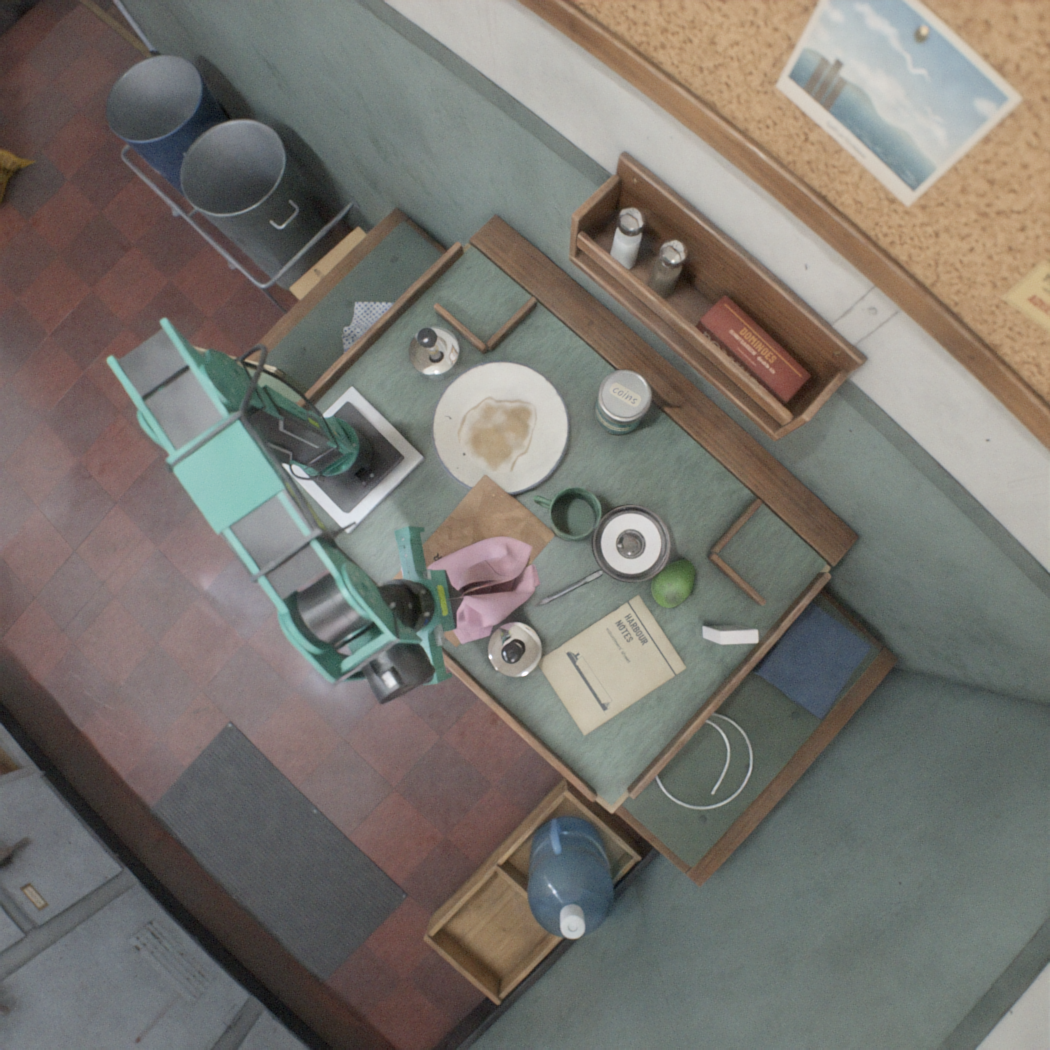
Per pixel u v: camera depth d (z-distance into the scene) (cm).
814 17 31.3
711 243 56.1
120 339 163.8
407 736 154.7
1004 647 76.5
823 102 35.5
